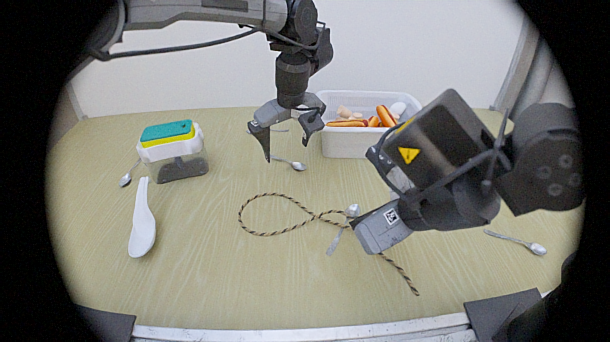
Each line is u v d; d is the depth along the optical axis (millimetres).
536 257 396
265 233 434
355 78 824
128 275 364
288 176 568
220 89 821
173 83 791
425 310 336
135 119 805
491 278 370
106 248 401
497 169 159
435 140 176
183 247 413
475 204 184
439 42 748
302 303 346
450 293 354
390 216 257
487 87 858
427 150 180
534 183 137
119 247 405
